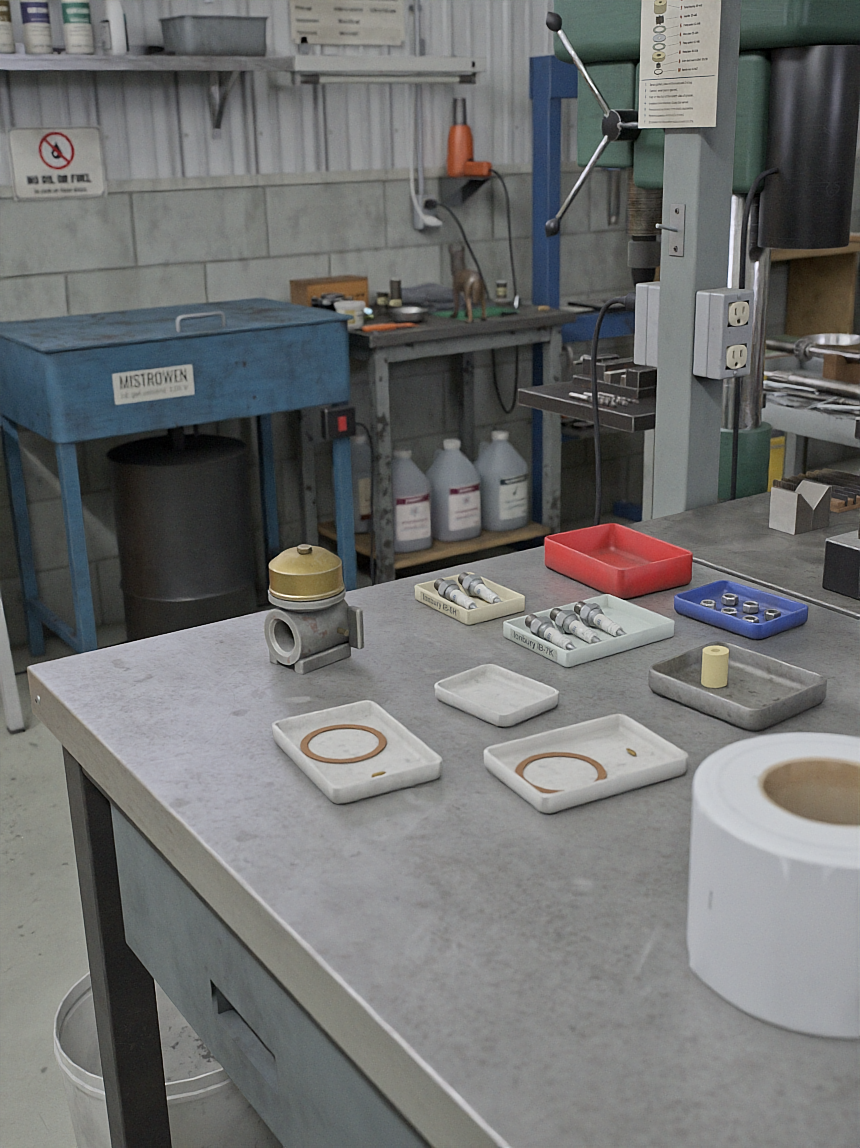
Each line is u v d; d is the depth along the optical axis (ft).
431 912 2.677
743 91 5.652
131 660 4.001
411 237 13.466
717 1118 2.105
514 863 2.848
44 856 8.623
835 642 4.012
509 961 2.514
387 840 2.953
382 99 12.899
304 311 11.405
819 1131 2.073
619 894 2.724
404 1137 2.562
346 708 3.526
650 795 3.123
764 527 5.165
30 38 10.376
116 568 12.583
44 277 11.510
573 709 3.594
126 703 3.698
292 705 3.660
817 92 5.471
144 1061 4.346
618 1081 2.192
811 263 16.273
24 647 12.173
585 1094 2.164
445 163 13.488
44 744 10.217
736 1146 2.047
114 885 4.113
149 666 3.952
